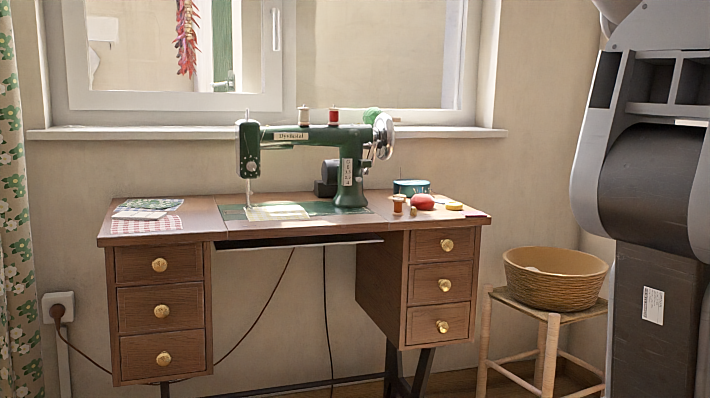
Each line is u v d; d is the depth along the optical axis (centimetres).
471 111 209.1
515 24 194.4
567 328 226.8
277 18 174.9
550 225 214.7
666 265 70.9
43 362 169.5
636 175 68.1
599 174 71.8
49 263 164.8
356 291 188.7
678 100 67.8
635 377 77.9
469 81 206.5
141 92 173.0
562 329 226.0
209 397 174.6
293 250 183.6
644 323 75.0
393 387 189.8
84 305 169.9
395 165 191.2
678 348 71.9
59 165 160.6
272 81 184.0
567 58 203.0
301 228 137.2
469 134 192.8
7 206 140.1
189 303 135.2
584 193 73.7
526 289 178.4
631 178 68.5
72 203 163.5
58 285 166.7
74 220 164.6
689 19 66.3
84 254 167.2
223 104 180.8
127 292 130.6
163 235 127.8
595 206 72.9
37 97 155.8
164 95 175.1
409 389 178.5
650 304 73.7
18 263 143.9
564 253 198.6
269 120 187.7
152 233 127.6
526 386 180.8
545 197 211.7
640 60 72.1
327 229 139.2
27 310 147.6
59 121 169.3
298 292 189.5
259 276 184.4
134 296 131.0
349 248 192.0
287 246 145.9
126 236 125.5
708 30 64.7
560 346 227.4
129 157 165.7
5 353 143.4
